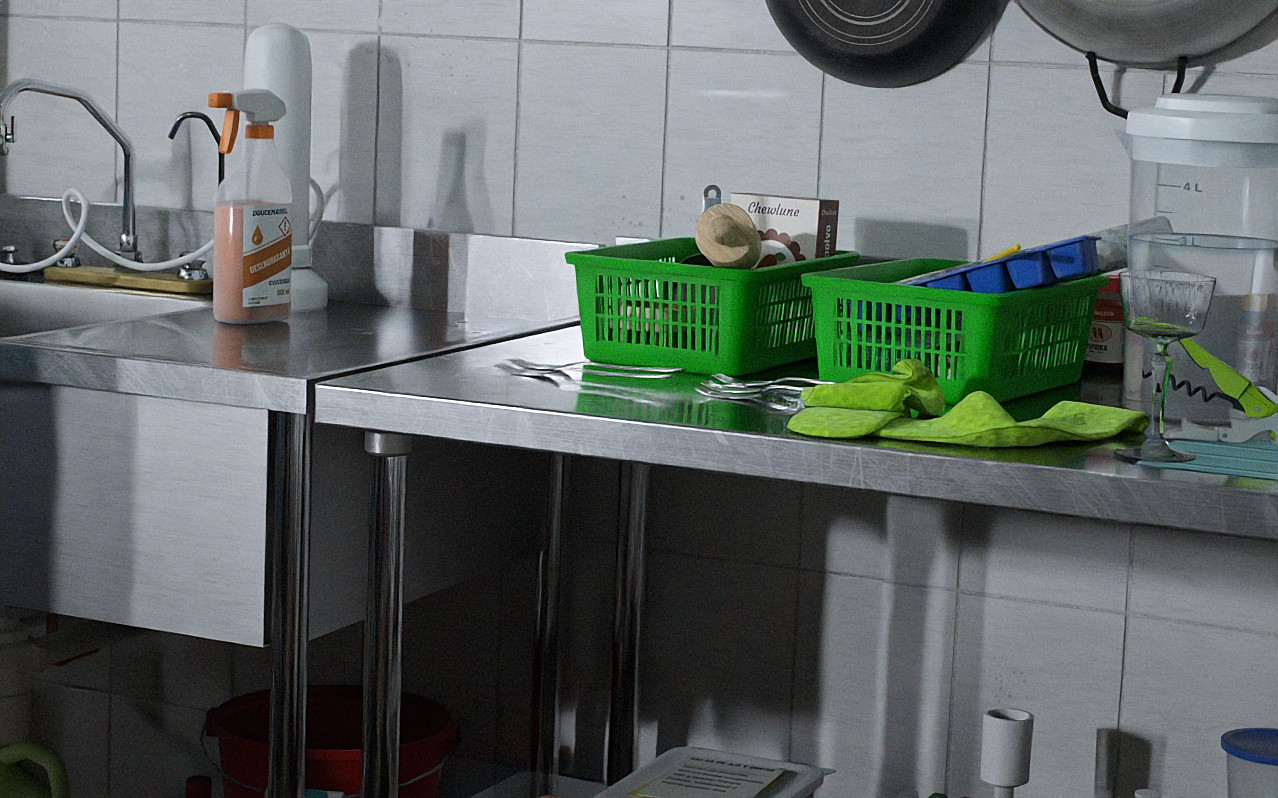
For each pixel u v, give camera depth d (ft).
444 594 10.904
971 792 10.002
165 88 11.211
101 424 8.801
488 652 10.845
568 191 10.443
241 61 11.033
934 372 8.350
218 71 11.087
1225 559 9.475
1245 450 7.666
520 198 10.540
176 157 11.228
